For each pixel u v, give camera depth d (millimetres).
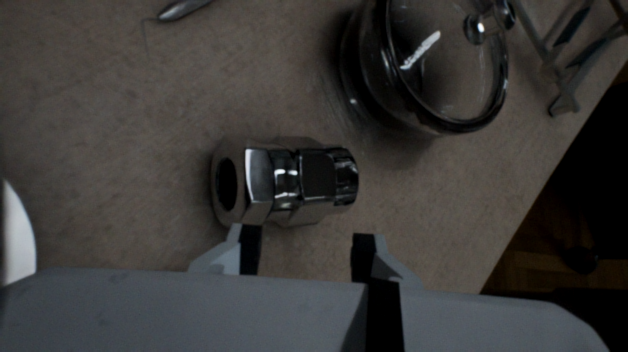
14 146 260
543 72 506
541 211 2160
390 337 146
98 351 143
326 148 306
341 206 317
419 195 420
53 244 261
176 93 313
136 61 303
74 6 290
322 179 296
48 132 269
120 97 293
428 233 417
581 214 2323
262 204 271
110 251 274
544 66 507
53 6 284
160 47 313
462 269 432
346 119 390
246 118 338
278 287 171
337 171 307
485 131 489
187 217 301
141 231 285
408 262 398
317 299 167
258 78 350
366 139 398
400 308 162
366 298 170
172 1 324
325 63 388
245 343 148
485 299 177
